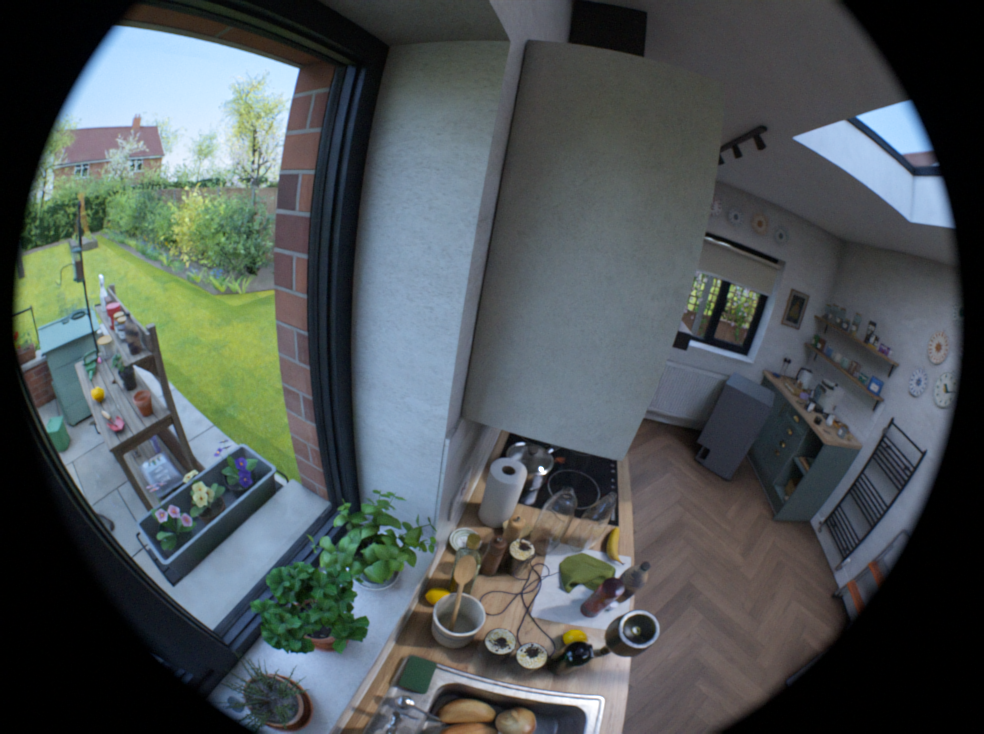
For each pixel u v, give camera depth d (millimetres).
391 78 418
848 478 1440
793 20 342
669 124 399
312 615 302
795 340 2629
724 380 2923
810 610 849
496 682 447
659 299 480
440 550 795
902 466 848
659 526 1931
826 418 1828
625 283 490
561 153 461
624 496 1138
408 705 329
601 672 467
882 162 765
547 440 605
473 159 426
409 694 384
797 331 2599
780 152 1245
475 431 821
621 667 474
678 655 928
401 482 645
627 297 494
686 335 761
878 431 1259
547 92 437
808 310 2498
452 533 881
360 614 469
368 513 569
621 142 430
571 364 551
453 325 503
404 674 421
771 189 1988
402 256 495
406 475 633
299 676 281
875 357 1510
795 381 2625
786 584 1164
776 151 1264
